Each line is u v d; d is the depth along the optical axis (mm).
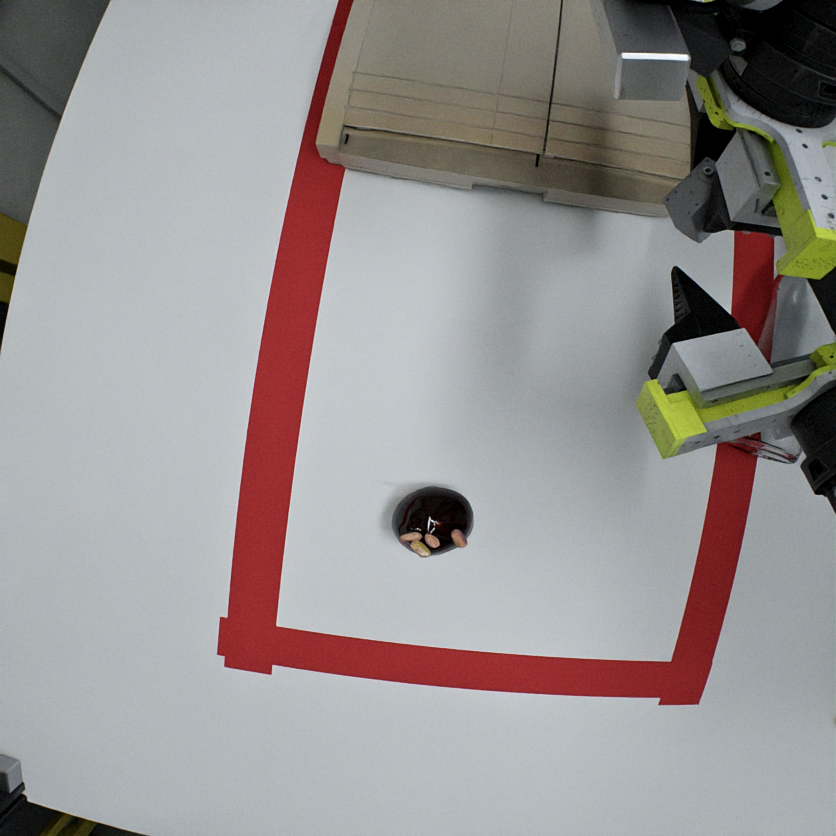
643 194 409
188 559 446
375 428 446
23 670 446
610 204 423
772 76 192
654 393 254
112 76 446
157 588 446
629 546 446
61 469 446
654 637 446
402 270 446
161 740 446
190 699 446
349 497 446
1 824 396
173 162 446
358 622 446
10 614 446
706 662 446
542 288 446
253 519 446
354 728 446
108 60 446
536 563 446
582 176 409
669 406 250
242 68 446
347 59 395
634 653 446
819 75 179
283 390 446
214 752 446
